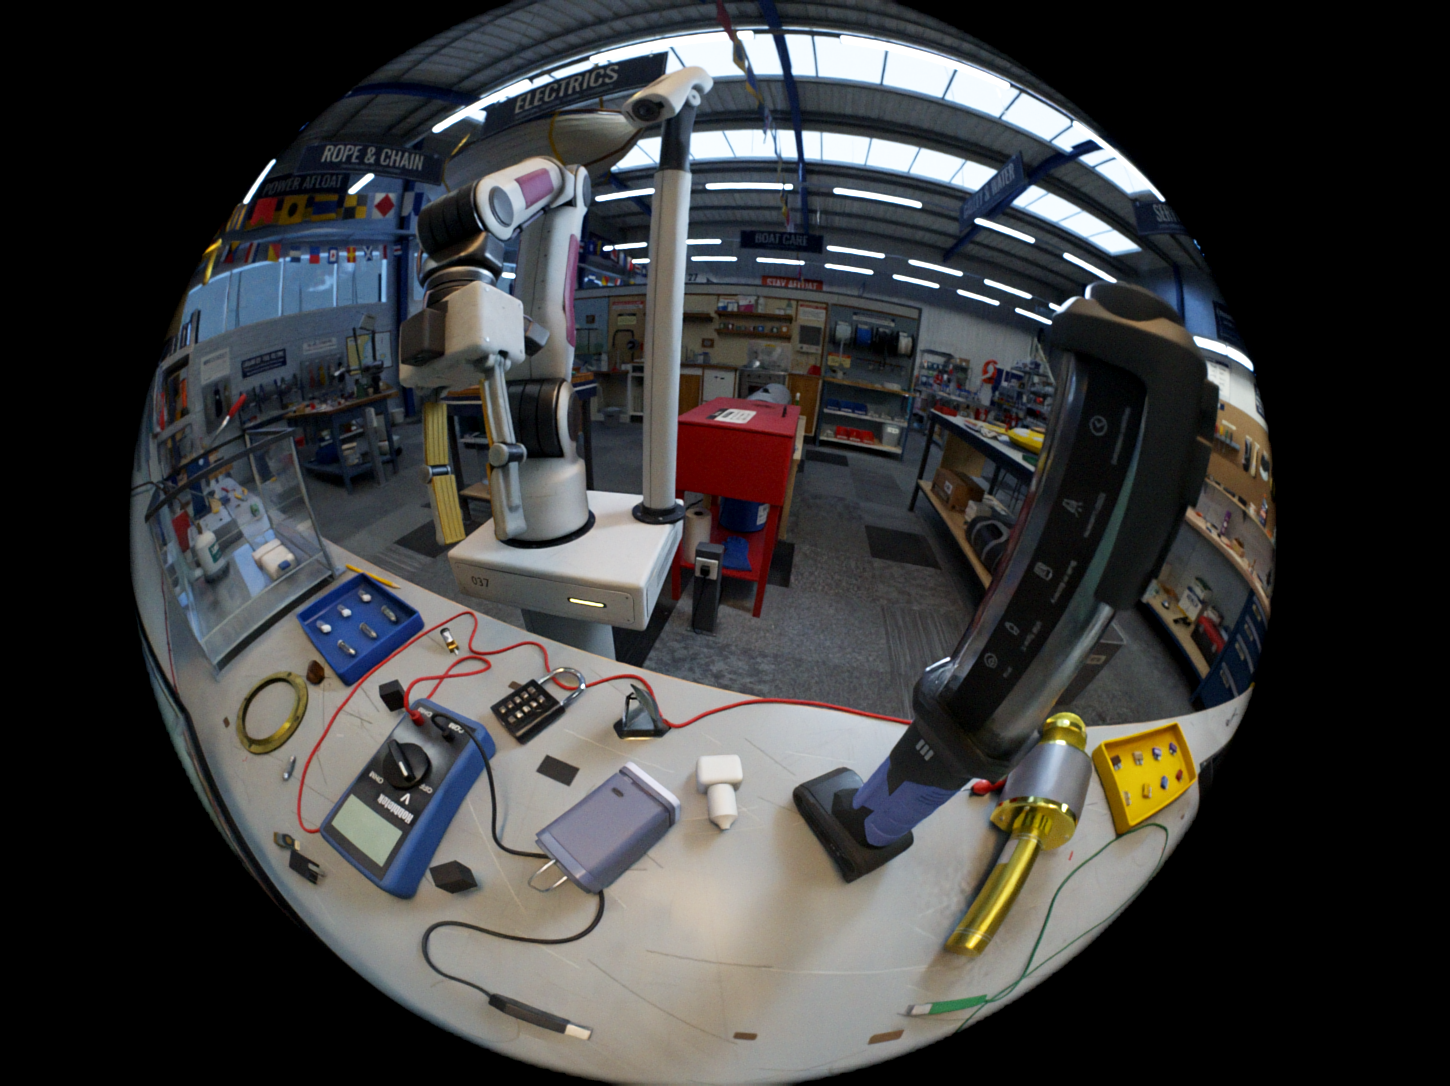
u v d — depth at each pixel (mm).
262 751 159
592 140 2212
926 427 7016
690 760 280
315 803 153
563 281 451
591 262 10726
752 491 1454
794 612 1781
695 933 151
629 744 290
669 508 614
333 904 80
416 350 198
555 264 433
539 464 500
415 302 5462
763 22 1578
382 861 125
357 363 4706
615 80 1179
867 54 1895
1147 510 54
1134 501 58
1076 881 110
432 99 2171
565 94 1258
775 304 4483
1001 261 8242
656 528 592
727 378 4616
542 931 137
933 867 178
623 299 4940
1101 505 70
